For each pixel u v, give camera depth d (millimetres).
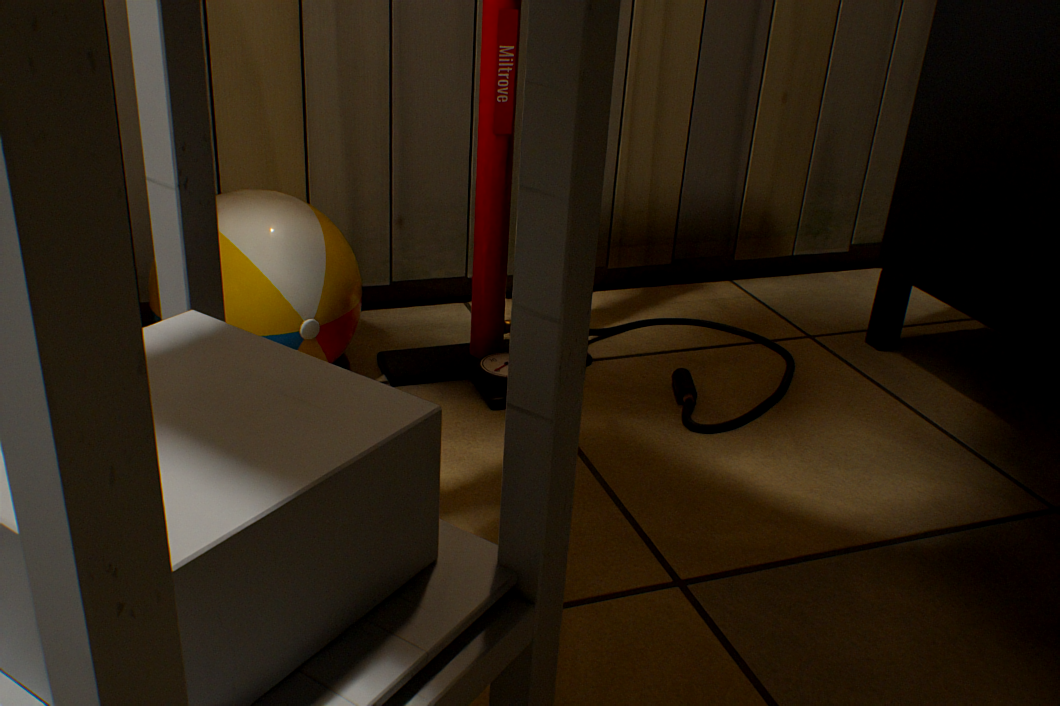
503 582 556
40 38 228
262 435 488
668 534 864
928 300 1411
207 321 604
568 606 772
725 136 1334
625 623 756
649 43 1237
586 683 697
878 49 1355
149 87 598
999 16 1015
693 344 1226
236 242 961
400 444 503
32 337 251
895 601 800
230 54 1077
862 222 1477
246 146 1125
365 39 1119
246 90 1099
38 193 238
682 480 944
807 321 1315
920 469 989
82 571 283
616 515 886
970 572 841
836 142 1398
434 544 561
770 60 1306
